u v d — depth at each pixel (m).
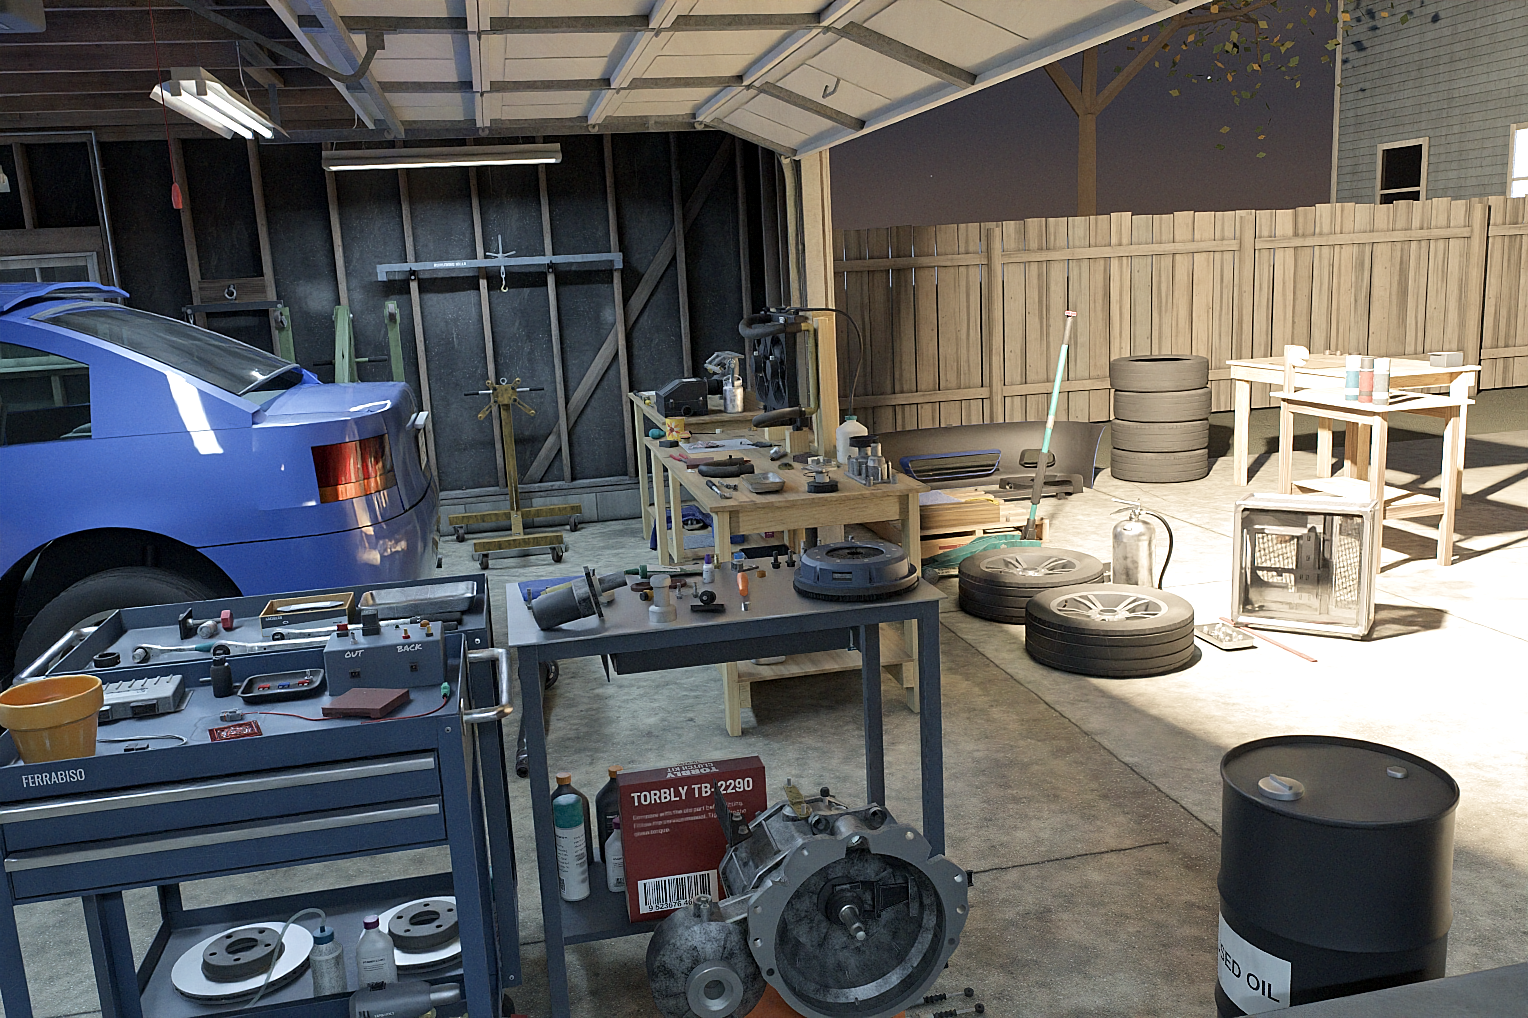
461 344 7.564
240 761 1.858
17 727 1.814
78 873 1.840
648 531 7.250
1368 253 11.379
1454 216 11.495
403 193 7.253
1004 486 8.194
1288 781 2.077
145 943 3.034
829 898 2.046
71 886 1.841
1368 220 11.316
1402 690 4.257
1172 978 2.664
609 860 2.739
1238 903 2.089
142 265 7.112
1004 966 2.742
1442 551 5.780
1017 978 2.694
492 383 7.250
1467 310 11.644
